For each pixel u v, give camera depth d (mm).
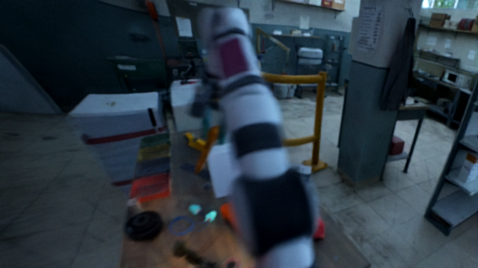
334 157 3023
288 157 2888
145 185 850
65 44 3055
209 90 325
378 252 1864
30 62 3026
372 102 1961
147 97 1831
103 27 3116
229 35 250
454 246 2004
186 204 809
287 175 194
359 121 2154
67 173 2125
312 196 194
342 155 2543
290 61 5034
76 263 1386
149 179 850
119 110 1520
